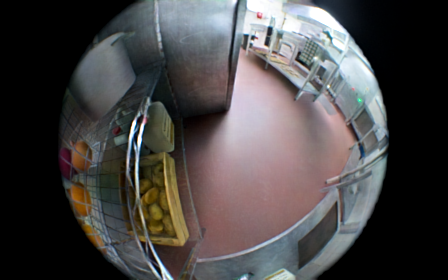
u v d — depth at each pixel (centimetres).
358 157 53.8
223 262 24.5
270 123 88.9
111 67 9.5
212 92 66.2
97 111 12.0
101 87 9.7
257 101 102.2
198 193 58.8
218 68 50.9
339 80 111.3
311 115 104.6
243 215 53.4
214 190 60.5
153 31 19.3
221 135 79.4
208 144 75.1
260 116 91.9
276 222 50.1
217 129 81.7
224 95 71.2
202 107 76.3
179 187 59.3
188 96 63.5
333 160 74.2
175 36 27.0
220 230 48.0
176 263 29.4
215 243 43.0
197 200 56.6
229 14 21.2
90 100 8.1
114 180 31.4
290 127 89.2
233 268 22.1
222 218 52.1
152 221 28.0
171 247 37.1
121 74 14.3
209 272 19.9
